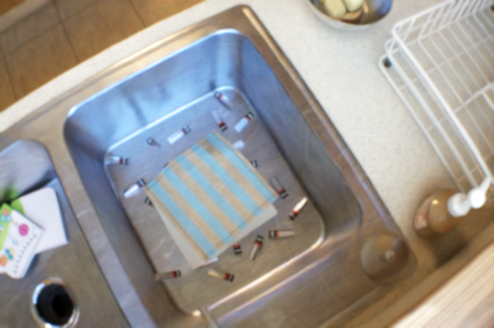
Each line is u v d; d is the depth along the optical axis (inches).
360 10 28.53
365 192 25.75
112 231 26.27
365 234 25.07
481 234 24.49
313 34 28.74
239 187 32.76
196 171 33.07
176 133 34.00
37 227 30.76
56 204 32.10
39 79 67.14
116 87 27.77
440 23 27.47
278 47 28.21
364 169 26.23
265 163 34.02
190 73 31.38
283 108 29.37
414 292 22.98
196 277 31.63
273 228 32.69
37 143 26.88
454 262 23.07
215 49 30.29
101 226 24.96
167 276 30.52
